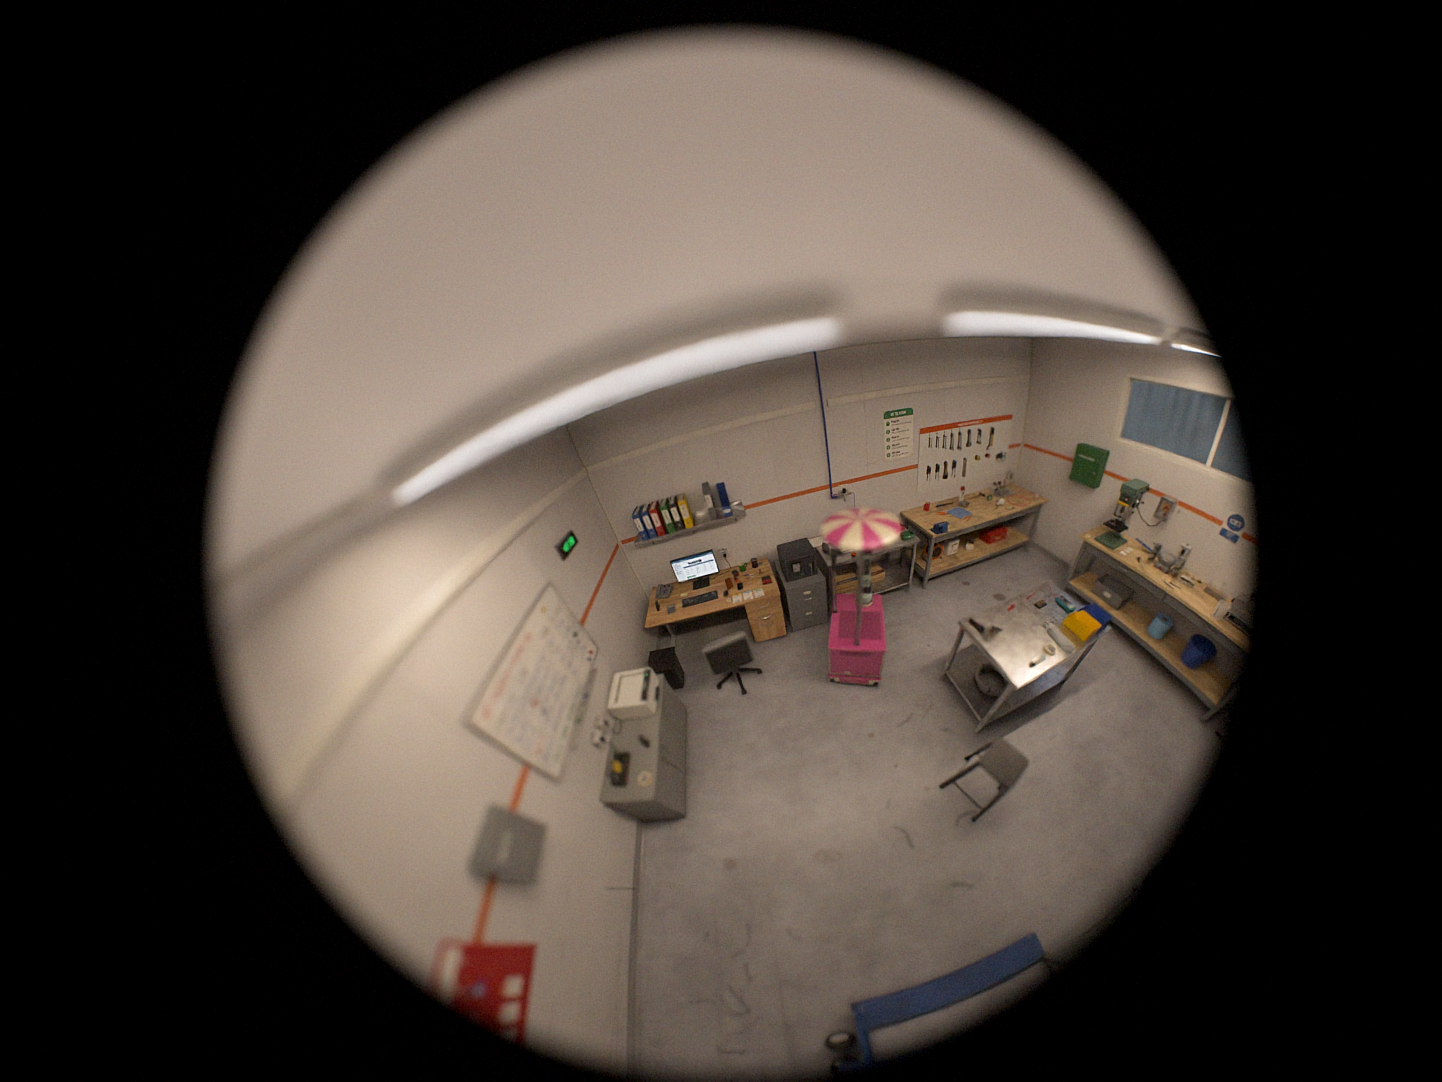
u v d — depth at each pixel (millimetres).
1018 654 1588
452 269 136
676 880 1592
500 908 676
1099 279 288
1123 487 1635
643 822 2009
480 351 309
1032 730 1696
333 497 474
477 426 600
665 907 1428
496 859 750
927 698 2327
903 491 3385
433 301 157
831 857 1540
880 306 760
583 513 2690
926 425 2942
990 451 3133
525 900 799
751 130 99
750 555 3675
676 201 166
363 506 731
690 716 2867
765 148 117
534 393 587
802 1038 614
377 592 751
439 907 476
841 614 2754
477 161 64
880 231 259
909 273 433
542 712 1469
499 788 1005
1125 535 1893
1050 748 1515
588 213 148
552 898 928
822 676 2890
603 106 63
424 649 903
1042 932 638
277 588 393
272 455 152
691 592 3490
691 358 601
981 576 3300
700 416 2748
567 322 358
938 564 3418
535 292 236
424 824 611
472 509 1347
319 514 505
